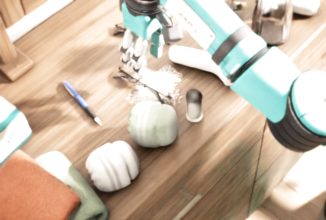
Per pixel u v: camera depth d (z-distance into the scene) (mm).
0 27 890
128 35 765
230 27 608
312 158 1771
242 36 605
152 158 819
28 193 723
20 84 941
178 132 847
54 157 794
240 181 1182
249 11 1021
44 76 949
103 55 971
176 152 823
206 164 923
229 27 608
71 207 703
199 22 617
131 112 812
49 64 967
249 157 1123
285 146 637
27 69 954
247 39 607
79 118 880
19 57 964
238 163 1081
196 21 619
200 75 922
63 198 710
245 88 610
